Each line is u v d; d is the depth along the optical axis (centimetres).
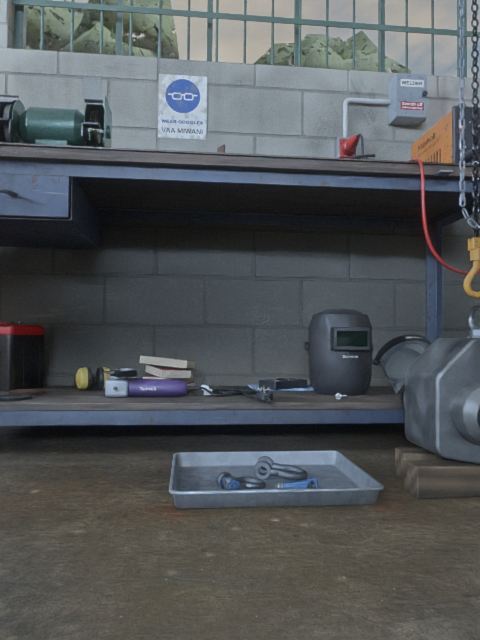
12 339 177.5
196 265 209.4
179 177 153.2
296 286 213.3
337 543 88.9
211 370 208.7
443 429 116.6
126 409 150.2
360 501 109.3
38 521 98.0
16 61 205.1
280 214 209.1
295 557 83.1
